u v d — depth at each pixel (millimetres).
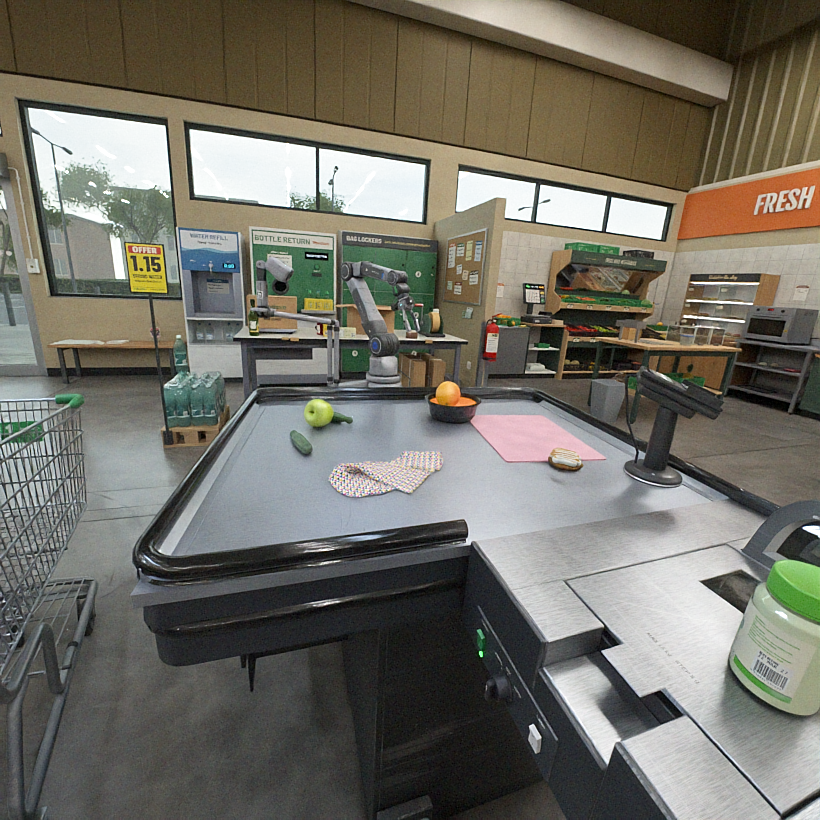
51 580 1341
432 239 5538
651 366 6733
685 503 792
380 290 5080
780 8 5195
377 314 1589
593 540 638
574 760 391
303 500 724
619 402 4049
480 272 4189
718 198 6116
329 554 553
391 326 3279
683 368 6211
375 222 5242
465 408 1165
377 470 828
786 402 5373
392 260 5013
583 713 403
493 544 614
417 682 719
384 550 581
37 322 4421
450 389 1155
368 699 781
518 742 880
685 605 506
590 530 665
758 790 309
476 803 940
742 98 5770
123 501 2158
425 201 5426
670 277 7014
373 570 582
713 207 6199
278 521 656
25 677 791
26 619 882
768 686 373
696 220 6478
